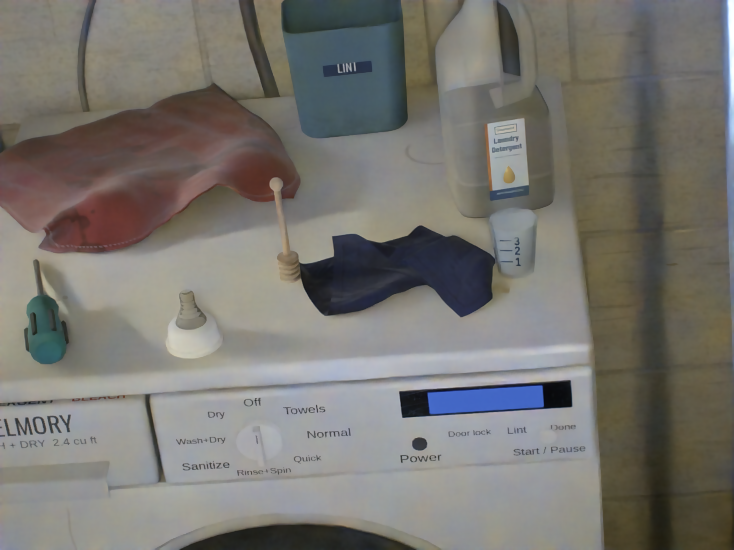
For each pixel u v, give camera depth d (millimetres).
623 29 2196
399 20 2031
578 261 1847
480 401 1760
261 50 2193
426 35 2208
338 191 2004
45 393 1774
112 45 2227
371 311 1810
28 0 2200
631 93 2239
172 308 1849
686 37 2199
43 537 1871
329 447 1795
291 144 2100
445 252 1849
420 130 2097
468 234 1907
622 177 2298
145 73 2244
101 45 2227
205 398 1770
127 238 1943
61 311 1865
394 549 1839
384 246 1883
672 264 2360
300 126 2133
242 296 1854
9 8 2206
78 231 1940
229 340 1793
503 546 1859
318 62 2047
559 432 1778
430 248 1856
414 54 2221
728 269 2362
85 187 2053
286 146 2098
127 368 1772
